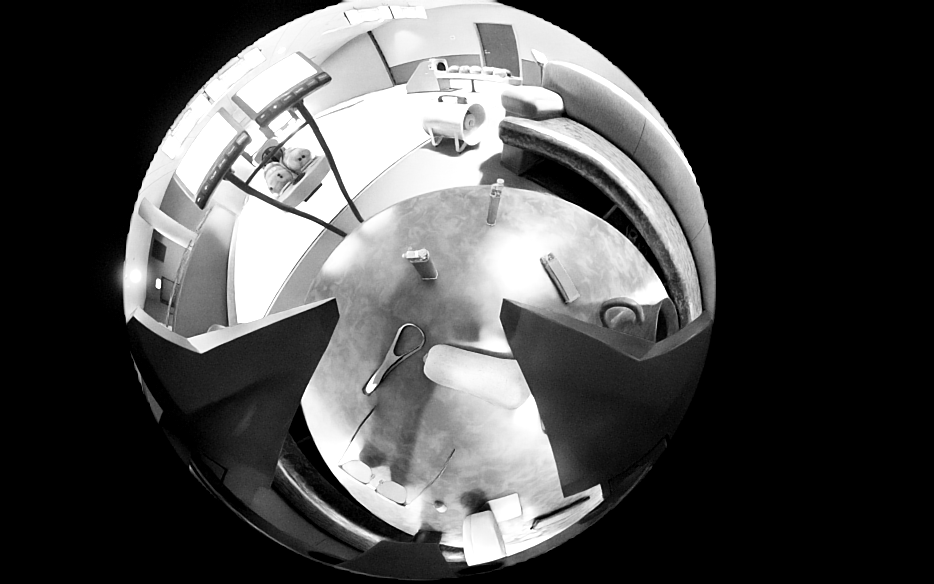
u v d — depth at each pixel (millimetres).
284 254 1246
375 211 1056
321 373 250
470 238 250
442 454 166
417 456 172
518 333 53
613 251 172
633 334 80
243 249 1793
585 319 169
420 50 1459
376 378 215
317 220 666
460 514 103
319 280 308
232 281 1563
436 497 134
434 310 233
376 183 1159
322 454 199
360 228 317
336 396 231
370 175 1215
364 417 210
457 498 125
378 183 1152
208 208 1732
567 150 402
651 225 211
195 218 1456
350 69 2653
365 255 293
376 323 250
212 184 195
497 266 227
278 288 1138
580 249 195
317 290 303
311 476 321
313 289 307
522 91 339
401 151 1231
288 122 8247
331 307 64
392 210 309
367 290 270
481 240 244
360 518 203
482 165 957
